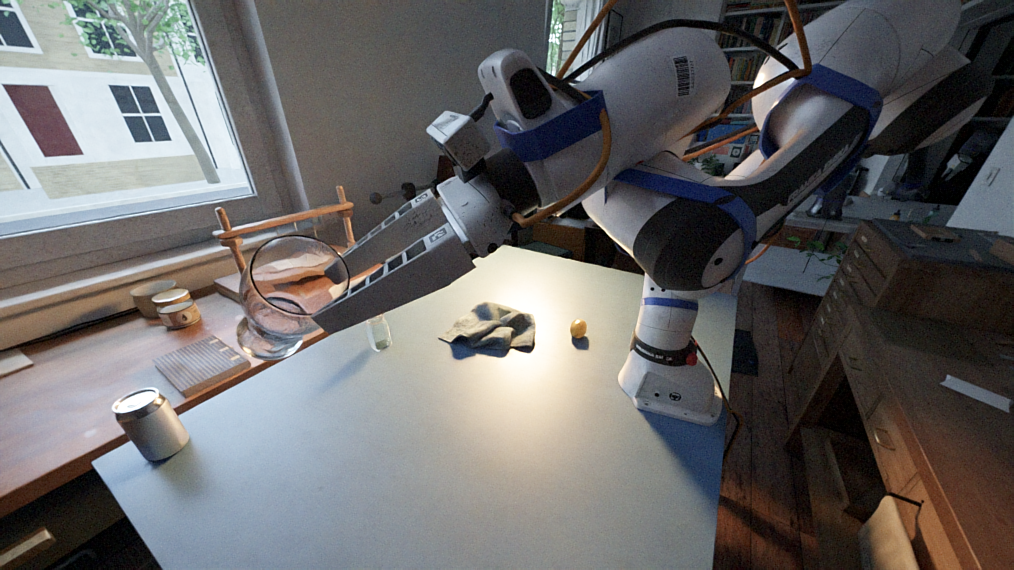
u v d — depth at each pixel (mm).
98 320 1081
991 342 1199
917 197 2469
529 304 1176
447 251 240
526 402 784
